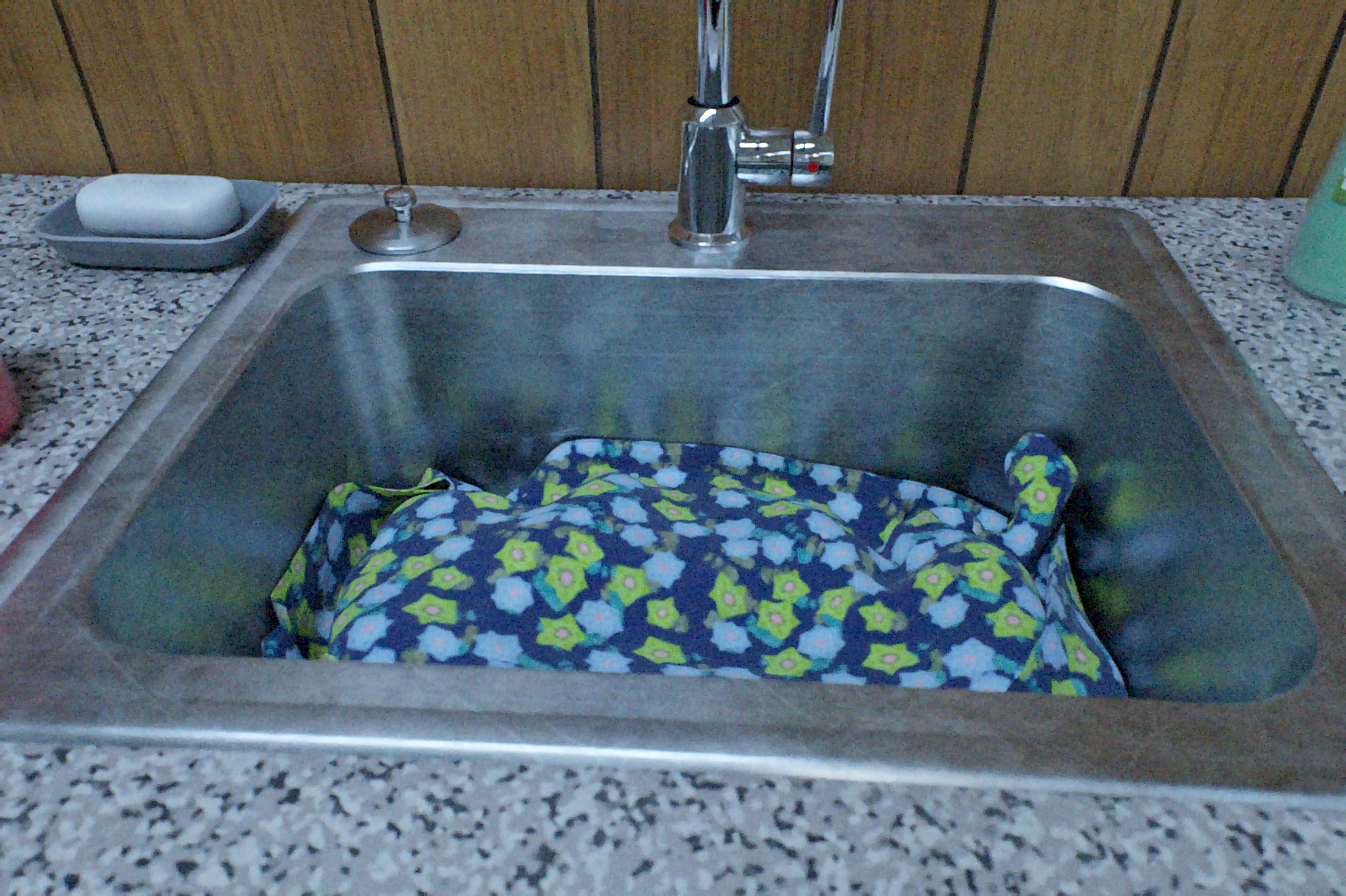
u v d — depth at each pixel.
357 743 0.341
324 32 0.662
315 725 0.346
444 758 0.339
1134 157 0.677
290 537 0.577
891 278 0.602
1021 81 0.651
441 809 0.325
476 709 0.352
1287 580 0.405
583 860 0.310
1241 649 0.433
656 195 0.700
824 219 0.661
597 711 0.351
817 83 0.584
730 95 0.590
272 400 0.560
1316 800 0.323
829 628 0.559
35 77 0.693
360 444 0.660
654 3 0.638
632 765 0.336
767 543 0.595
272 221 0.649
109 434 0.479
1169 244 0.631
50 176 0.731
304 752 0.342
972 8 0.628
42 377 0.525
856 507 0.676
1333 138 0.660
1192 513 0.483
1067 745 0.338
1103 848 0.313
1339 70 0.636
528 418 0.669
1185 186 0.683
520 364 0.648
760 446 0.669
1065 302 0.597
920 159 0.683
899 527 0.639
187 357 0.532
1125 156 0.674
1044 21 0.629
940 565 0.570
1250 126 0.658
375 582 0.558
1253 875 0.306
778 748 0.337
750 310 0.618
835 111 0.669
